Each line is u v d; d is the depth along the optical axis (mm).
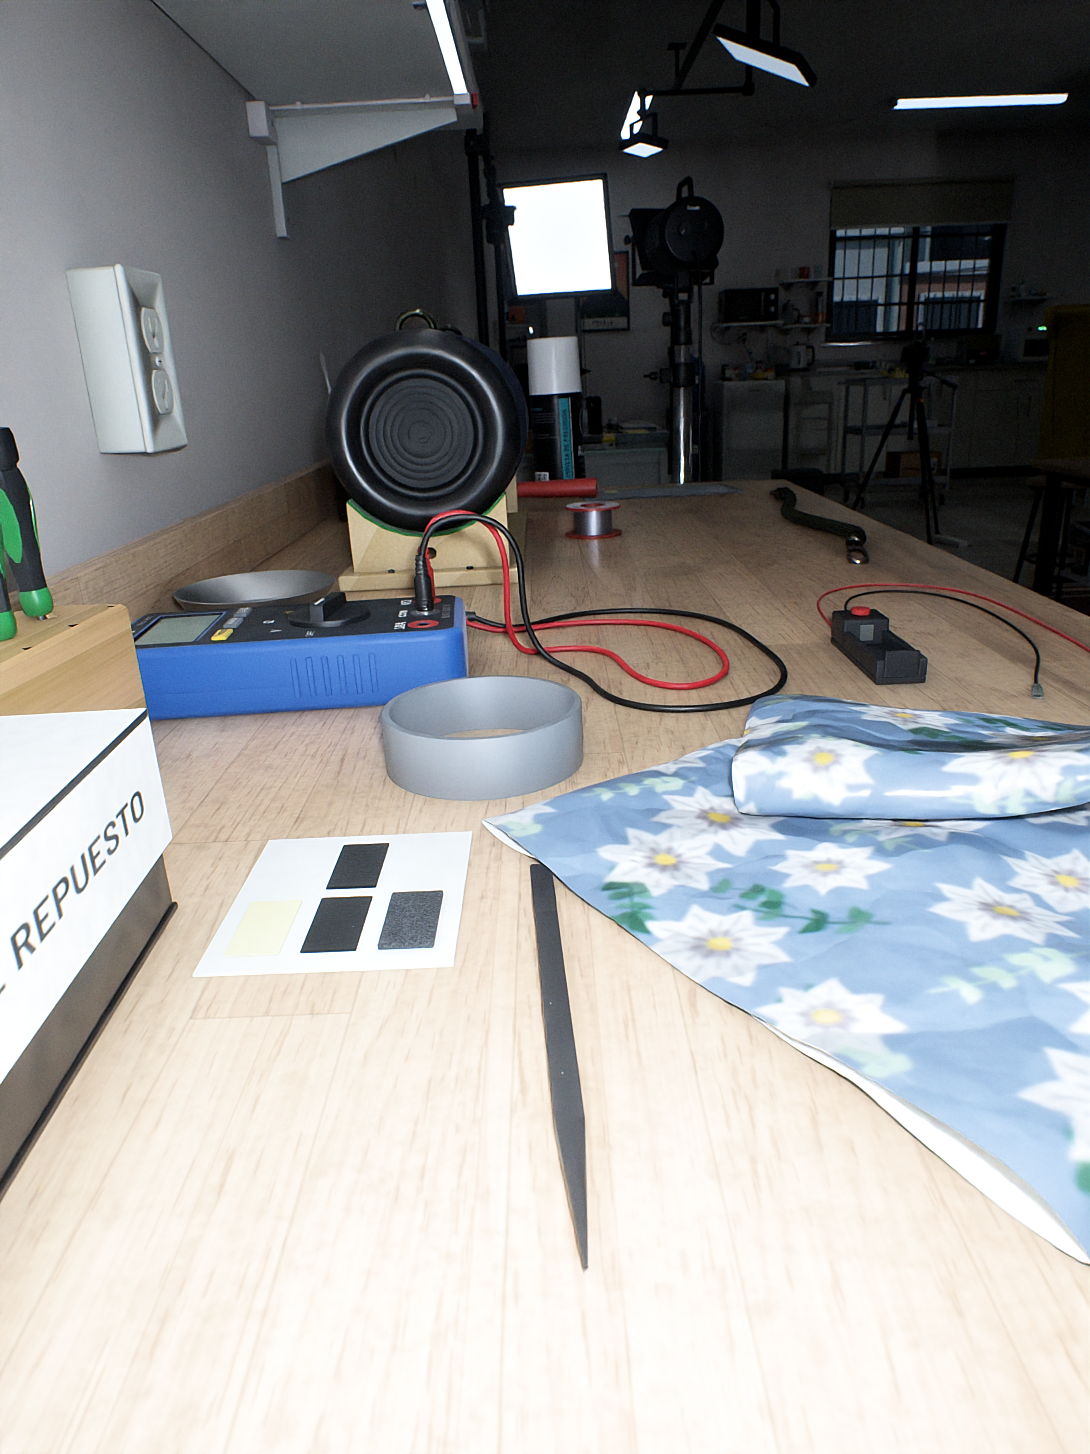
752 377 7982
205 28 791
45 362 576
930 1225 180
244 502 829
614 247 8045
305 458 1204
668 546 865
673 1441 145
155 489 734
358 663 468
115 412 633
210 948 278
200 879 320
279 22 787
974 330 8376
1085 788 292
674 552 836
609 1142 203
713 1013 242
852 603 637
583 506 928
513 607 668
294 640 466
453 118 1075
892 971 244
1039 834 315
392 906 292
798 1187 190
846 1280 170
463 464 728
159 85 770
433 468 729
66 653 355
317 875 317
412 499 739
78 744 253
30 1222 189
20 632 359
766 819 340
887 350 8343
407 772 377
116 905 252
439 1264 177
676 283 1672
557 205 5304
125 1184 198
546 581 745
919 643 543
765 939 268
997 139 7780
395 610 514
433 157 2946
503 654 558
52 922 217
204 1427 150
